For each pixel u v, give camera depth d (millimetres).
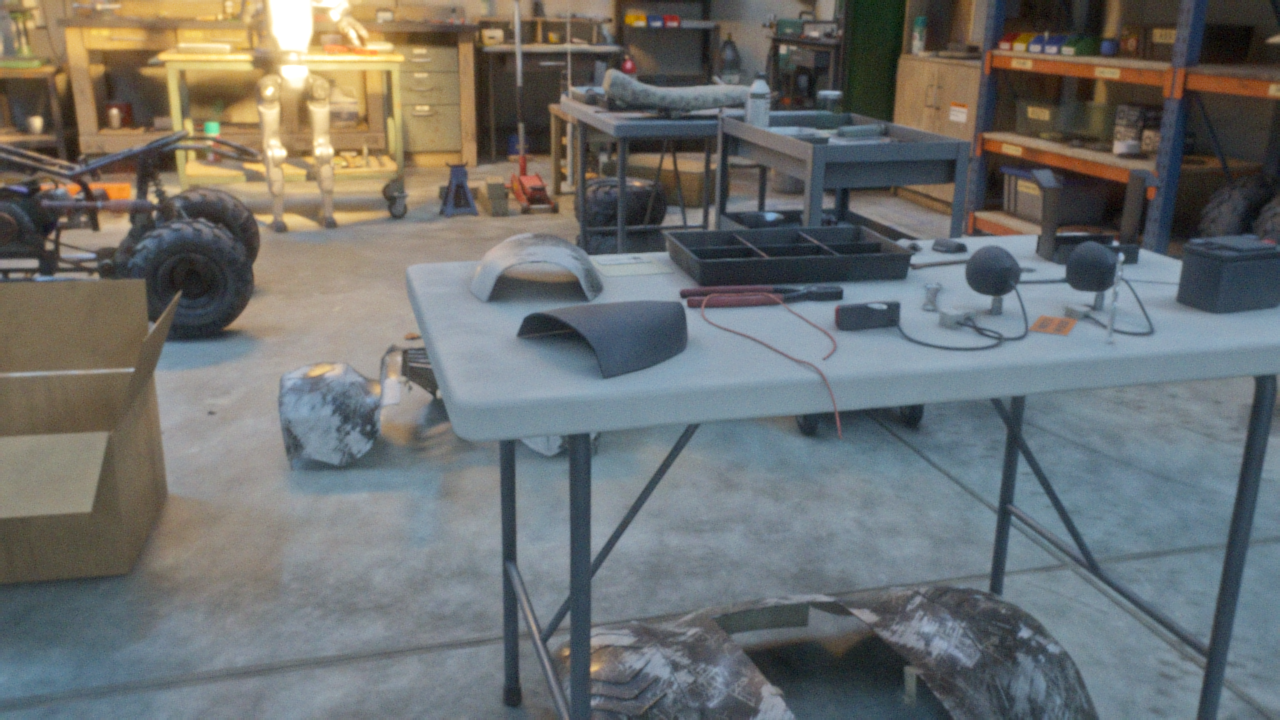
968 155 2950
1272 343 1414
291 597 2268
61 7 7364
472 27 7356
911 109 6487
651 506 2686
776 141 3057
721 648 1834
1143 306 1475
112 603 2240
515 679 1925
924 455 3005
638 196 4629
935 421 3248
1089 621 2227
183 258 3819
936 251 1872
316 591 2291
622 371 1253
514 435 1183
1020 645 1838
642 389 1212
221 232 3857
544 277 1671
